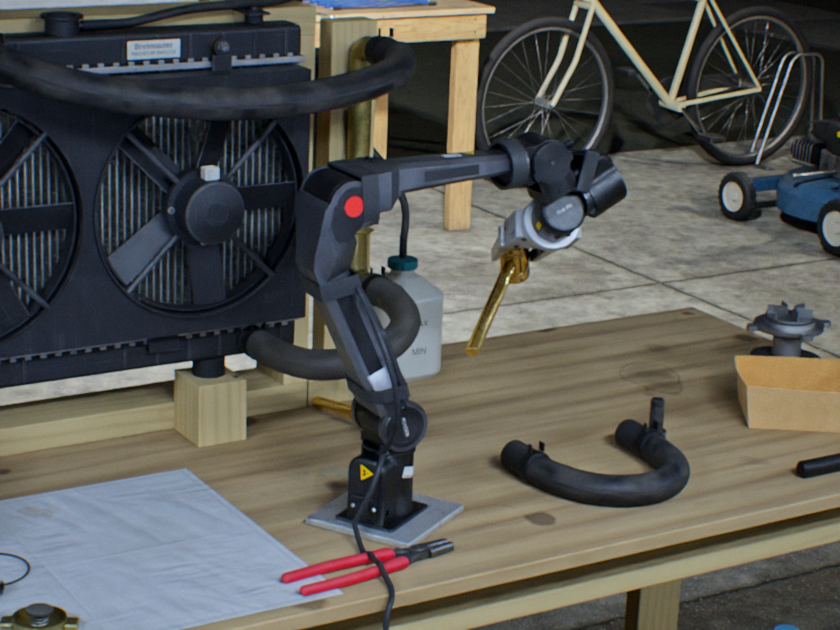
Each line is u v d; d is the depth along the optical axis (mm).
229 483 2451
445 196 6899
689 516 2407
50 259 2415
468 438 2639
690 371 2954
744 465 2583
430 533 2319
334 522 2323
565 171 2320
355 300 2231
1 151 2306
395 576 2204
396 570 2211
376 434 2305
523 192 7528
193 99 2257
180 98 2250
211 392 2552
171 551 2242
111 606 2098
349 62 2617
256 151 2535
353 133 2619
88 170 2357
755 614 3994
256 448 2572
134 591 2136
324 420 2685
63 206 2364
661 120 7919
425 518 2346
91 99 2216
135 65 2393
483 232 6911
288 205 2545
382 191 2190
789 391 2691
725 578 4158
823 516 2595
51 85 2206
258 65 2500
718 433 2697
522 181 2296
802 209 6969
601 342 3077
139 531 2293
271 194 2518
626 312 6031
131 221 2459
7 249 2393
